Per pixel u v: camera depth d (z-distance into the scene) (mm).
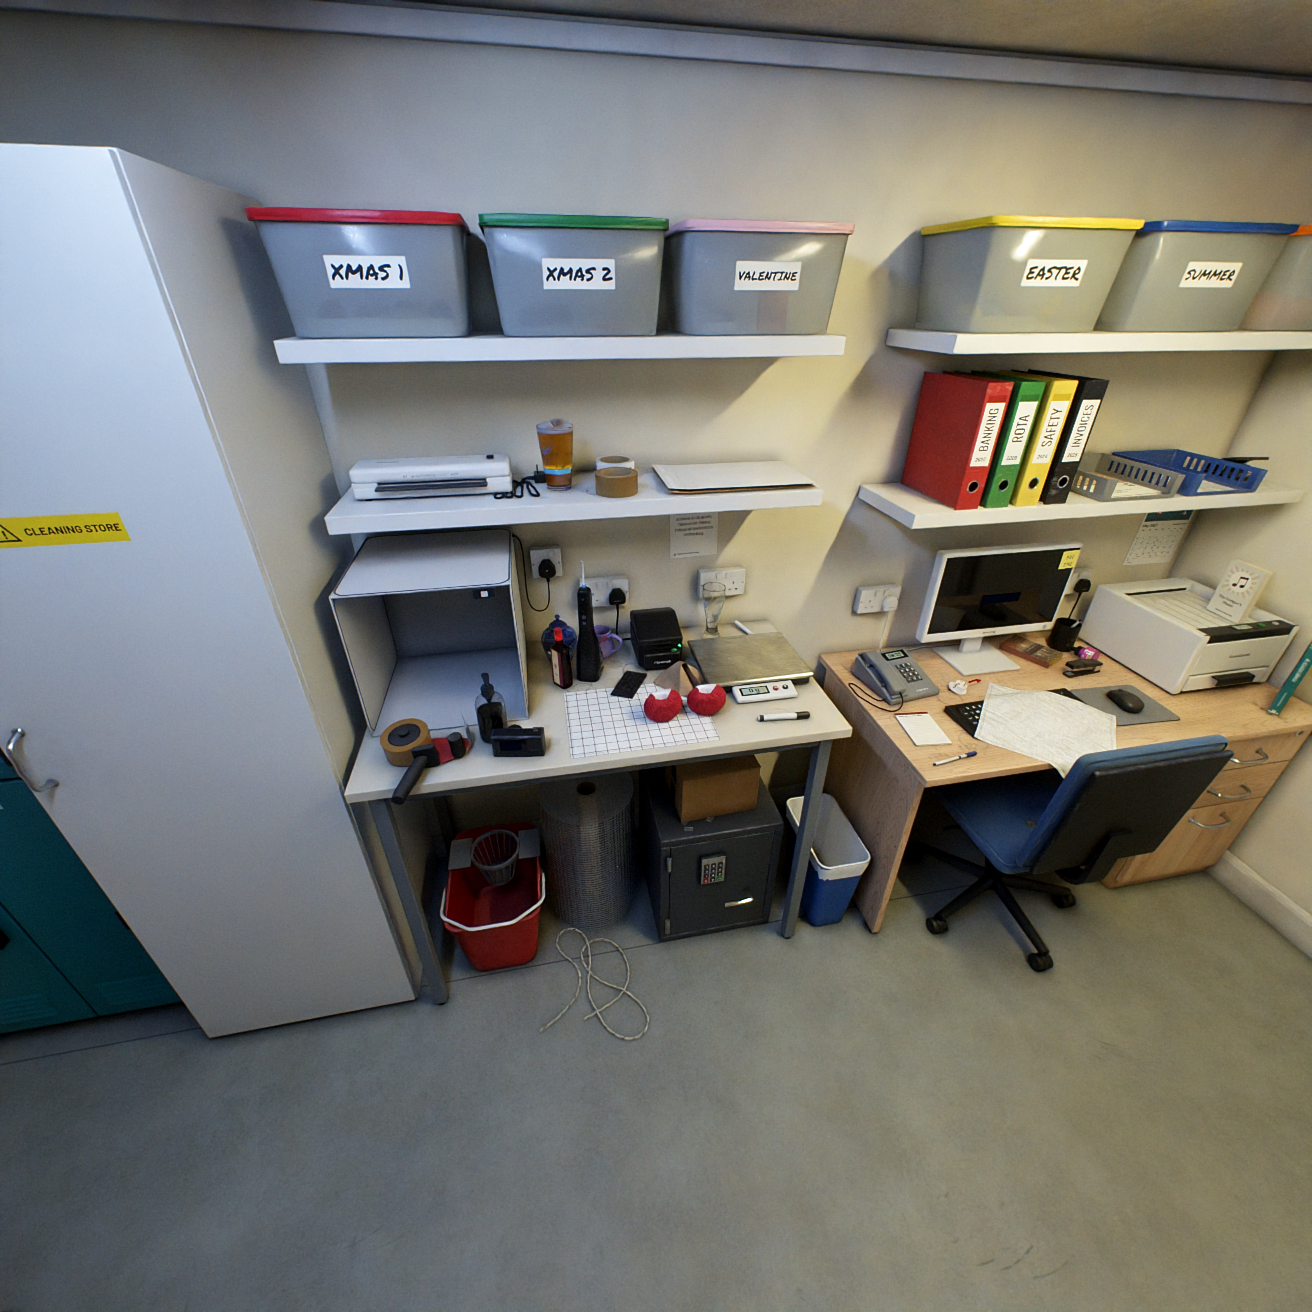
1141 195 1568
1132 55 1375
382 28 1135
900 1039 1716
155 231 858
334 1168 1458
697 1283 1291
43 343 859
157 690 1151
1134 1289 1285
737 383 1606
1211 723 1787
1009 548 1866
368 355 1157
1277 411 1887
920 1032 1733
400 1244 1342
